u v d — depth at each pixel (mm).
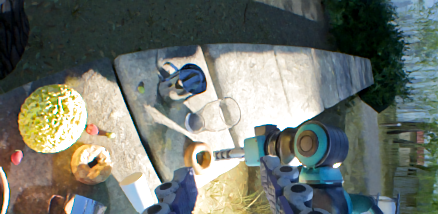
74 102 268
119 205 449
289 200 102
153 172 518
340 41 3126
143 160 490
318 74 1321
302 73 1132
